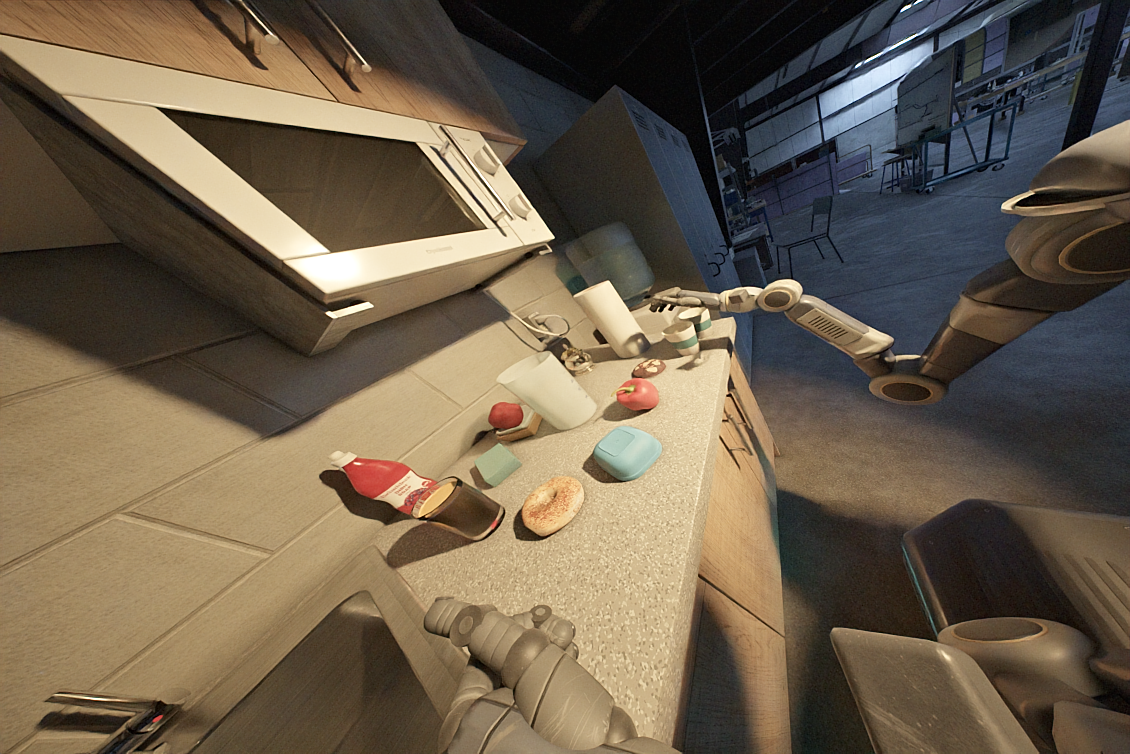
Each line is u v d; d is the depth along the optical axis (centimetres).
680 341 61.2
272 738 32.7
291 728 33.8
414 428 61.2
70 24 20.3
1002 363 109.9
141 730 28.9
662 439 42.2
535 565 31.9
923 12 1156.3
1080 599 45.3
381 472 47.7
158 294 39.8
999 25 957.8
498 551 36.1
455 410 68.9
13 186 26.6
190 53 24.6
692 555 27.0
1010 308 30.8
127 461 35.5
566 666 11.2
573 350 79.8
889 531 78.6
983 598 49.4
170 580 36.1
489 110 52.8
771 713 44.6
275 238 25.8
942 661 5.2
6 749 27.7
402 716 36.0
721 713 32.2
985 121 803.6
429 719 34.5
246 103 26.2
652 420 47.7
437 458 63.5
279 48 29.6
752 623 46.6
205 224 25.0
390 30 40.2
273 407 46.2
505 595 30.2
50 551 31.1
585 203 116.7
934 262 203.0
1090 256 24.4
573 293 117.3
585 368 82.5
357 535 50.5
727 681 35.1
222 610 38.4
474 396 73.6
